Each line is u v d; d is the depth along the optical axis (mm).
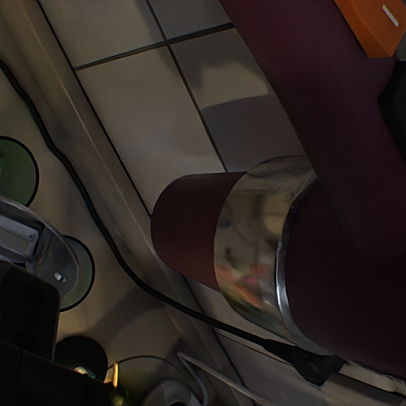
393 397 374
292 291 191
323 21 98
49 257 176
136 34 355
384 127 119
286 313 197
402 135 119
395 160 127
